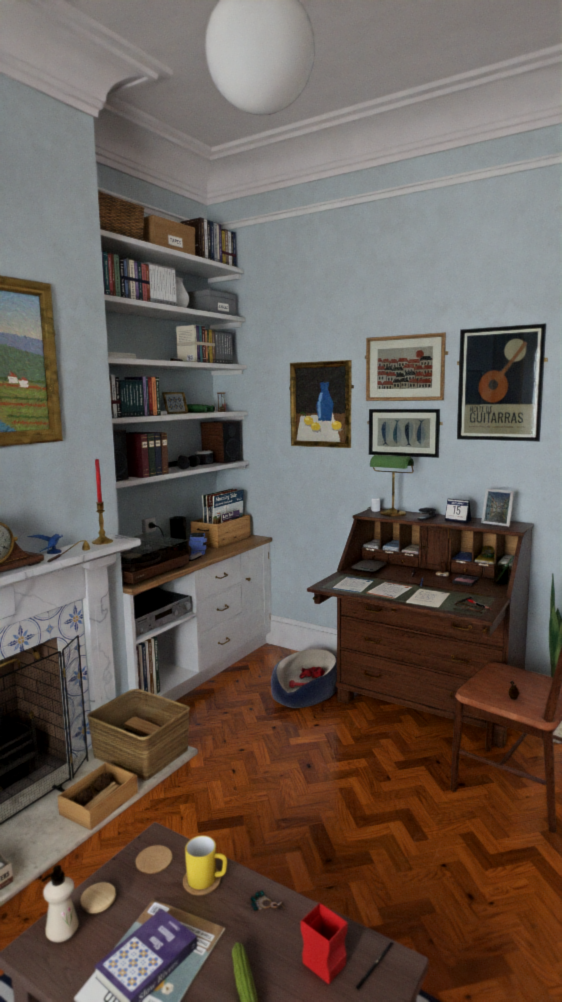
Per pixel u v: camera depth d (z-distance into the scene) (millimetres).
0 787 2570
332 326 3569
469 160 3030
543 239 2904
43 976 1342
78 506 2746
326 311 3576
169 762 2759
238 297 3896
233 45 1271
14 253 2389
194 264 3546
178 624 3533
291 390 3760
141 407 3231
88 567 2717
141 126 3150
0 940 1916
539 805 2499
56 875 1418
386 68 2706
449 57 2625
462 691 2535
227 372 4007
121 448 3135
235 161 3630
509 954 1841
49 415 2568
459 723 2532
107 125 3096
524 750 2882
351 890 2087
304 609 3981
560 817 2427
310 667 3679
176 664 3593
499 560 3111
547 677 2633
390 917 1977
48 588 2601
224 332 3779
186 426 3916
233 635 3769
